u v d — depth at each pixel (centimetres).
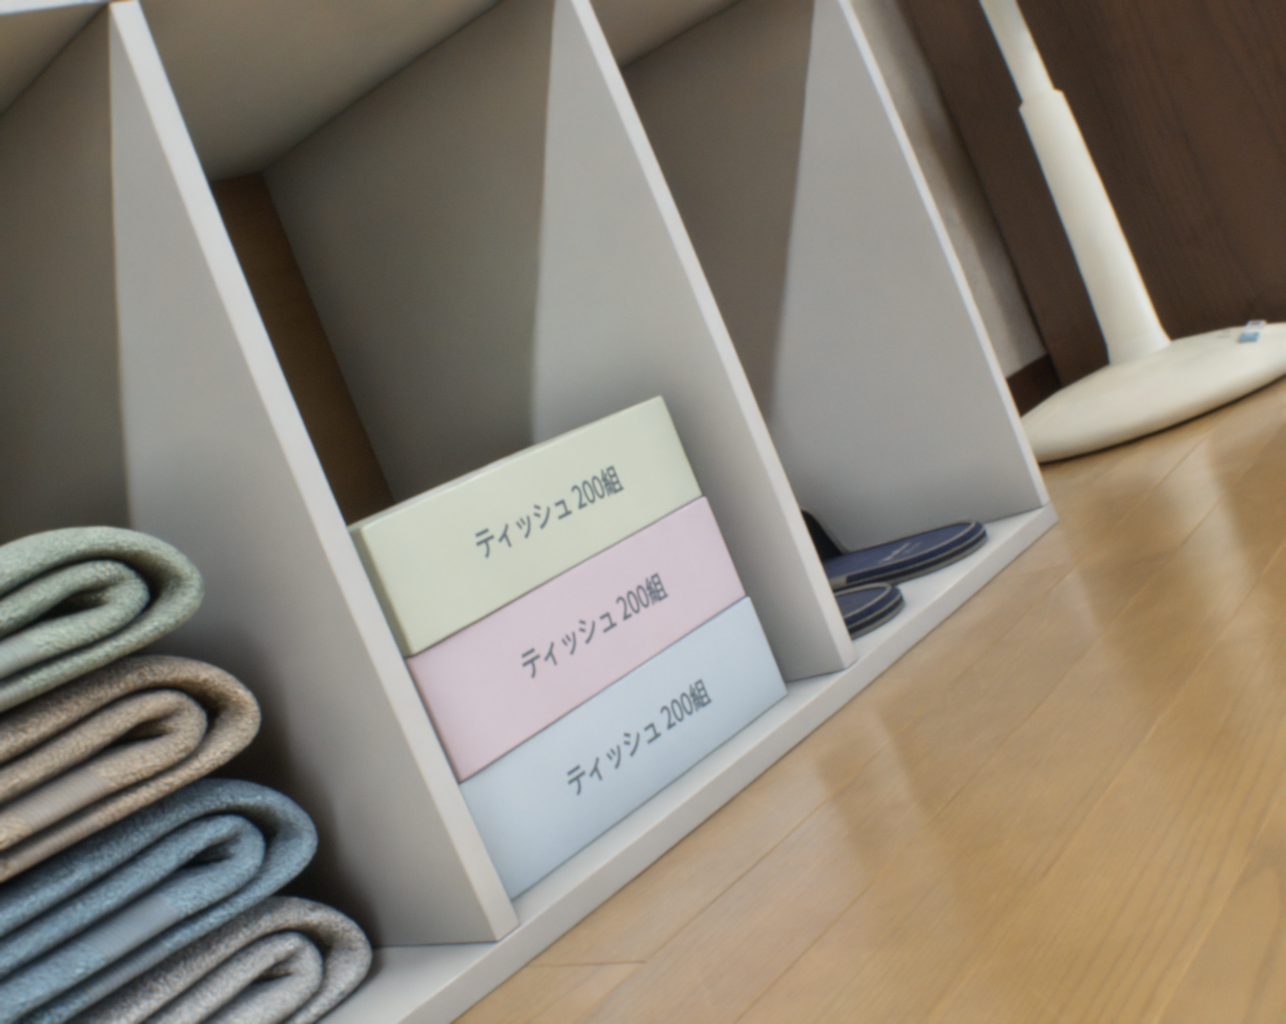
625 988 53.7
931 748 66.7
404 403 94.9
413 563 64.2
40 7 53.6
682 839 68.6
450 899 60.5
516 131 82.7
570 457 73.4
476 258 87.5
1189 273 156.3
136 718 55.0
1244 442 102.4
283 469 58.1
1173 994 37.4
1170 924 41.1
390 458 97.3
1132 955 40.4
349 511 95.6
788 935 52.6
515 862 64.9
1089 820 51.2
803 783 69.5
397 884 62.4
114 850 53.7
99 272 61.7
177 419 61.4
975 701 70.8
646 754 72.1
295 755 63.8
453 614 65.1
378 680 58.6
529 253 85.0
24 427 69.5
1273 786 46.9
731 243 110.9
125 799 53.6
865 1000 45.0
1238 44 144.8
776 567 81.6
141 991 53.3
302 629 60.6
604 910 63.1
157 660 57.0
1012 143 163.9
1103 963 40.7
